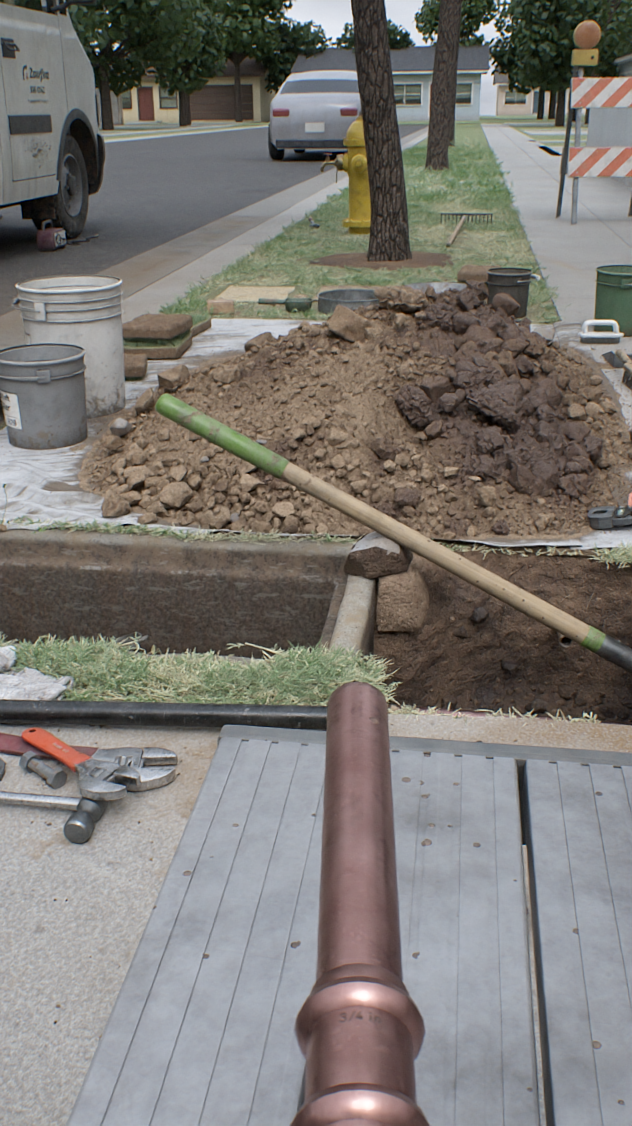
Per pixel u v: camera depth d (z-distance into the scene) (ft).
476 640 6.937
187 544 6.987
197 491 7.800
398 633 6.600
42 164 21.265
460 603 6.876
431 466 7.602
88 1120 1.138
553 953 1.356
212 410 9.213
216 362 12.069
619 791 1.680
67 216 23.460
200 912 1.432
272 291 16.780
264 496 7.418
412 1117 0.713
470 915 1.421
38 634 7.356
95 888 3.884
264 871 1.507
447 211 28.840
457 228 23.606
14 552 7.179
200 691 5.098
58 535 7.135
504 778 1.710
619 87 24.690
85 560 7.116
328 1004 0.799
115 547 7.061
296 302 14.945
